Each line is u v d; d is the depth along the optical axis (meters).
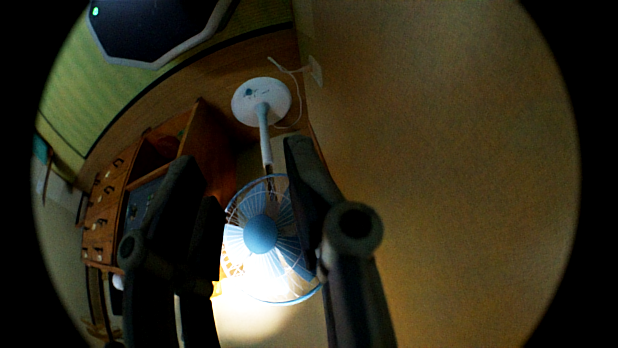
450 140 0.095
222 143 0.765
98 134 0.399
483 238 0.069
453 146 0.094
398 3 0.074
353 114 0.283
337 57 0.253
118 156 0.588
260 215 0.339
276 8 0.377
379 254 0.322
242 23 0.395
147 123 0.568
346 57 0.221
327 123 0.508
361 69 0.195
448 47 0.060
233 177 0.813
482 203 0.071
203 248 0.060
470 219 0.084
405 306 0.207
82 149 0.353
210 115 0.673
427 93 0.103
